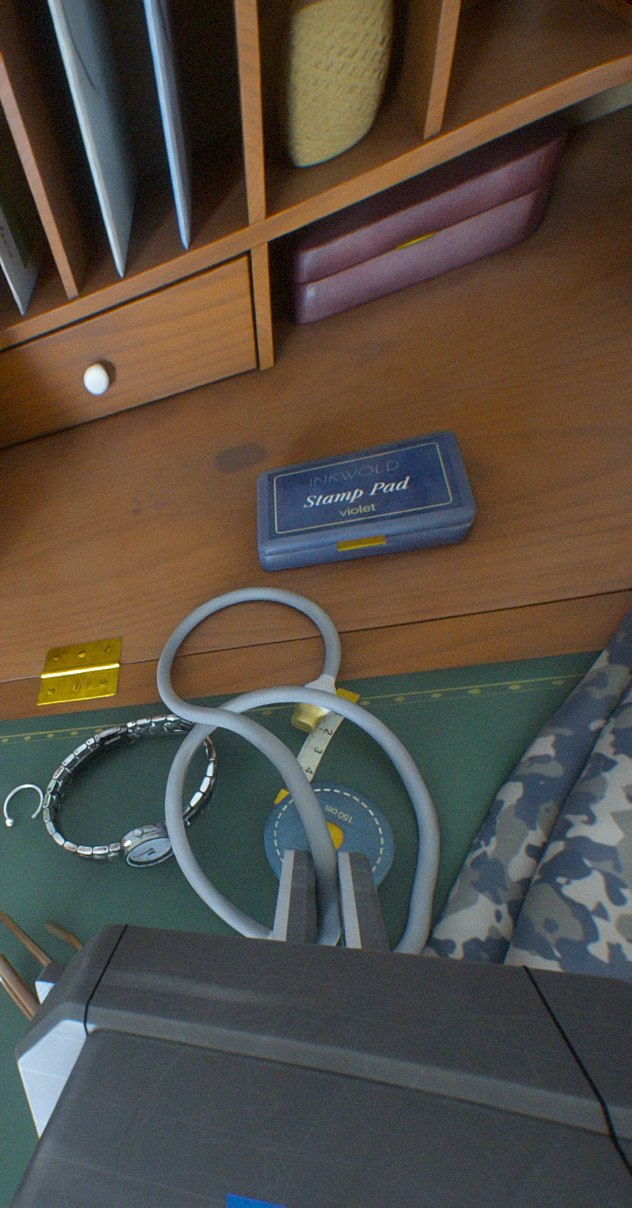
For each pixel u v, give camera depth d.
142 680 0.259
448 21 0.240
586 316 0.280
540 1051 0.068
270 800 0.206
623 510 0.218
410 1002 0.078
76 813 0.233
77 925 0.207
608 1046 0.068
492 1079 0.066
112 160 0.315
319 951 0.091
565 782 0.167
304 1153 0.063
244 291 0.321
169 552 0.299
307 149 0.295
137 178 0.388
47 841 0.231
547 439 0.249
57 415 0.397
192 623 0.260
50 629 0.300
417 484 0.240
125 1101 0.072
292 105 0.284
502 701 0.195
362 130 0.290
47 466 0.392
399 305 0.342
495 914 0.156
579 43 0.263
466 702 0.199
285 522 0.256
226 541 0.288
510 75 0.270
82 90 0.266
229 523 0.294
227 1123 0.067
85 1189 0.063
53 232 0.306
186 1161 0.064
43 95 0.305
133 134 0.381
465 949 0.155
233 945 0.096
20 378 0.375
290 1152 0.063
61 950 0.204
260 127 0.265
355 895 0.125
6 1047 0.193
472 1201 0.056
